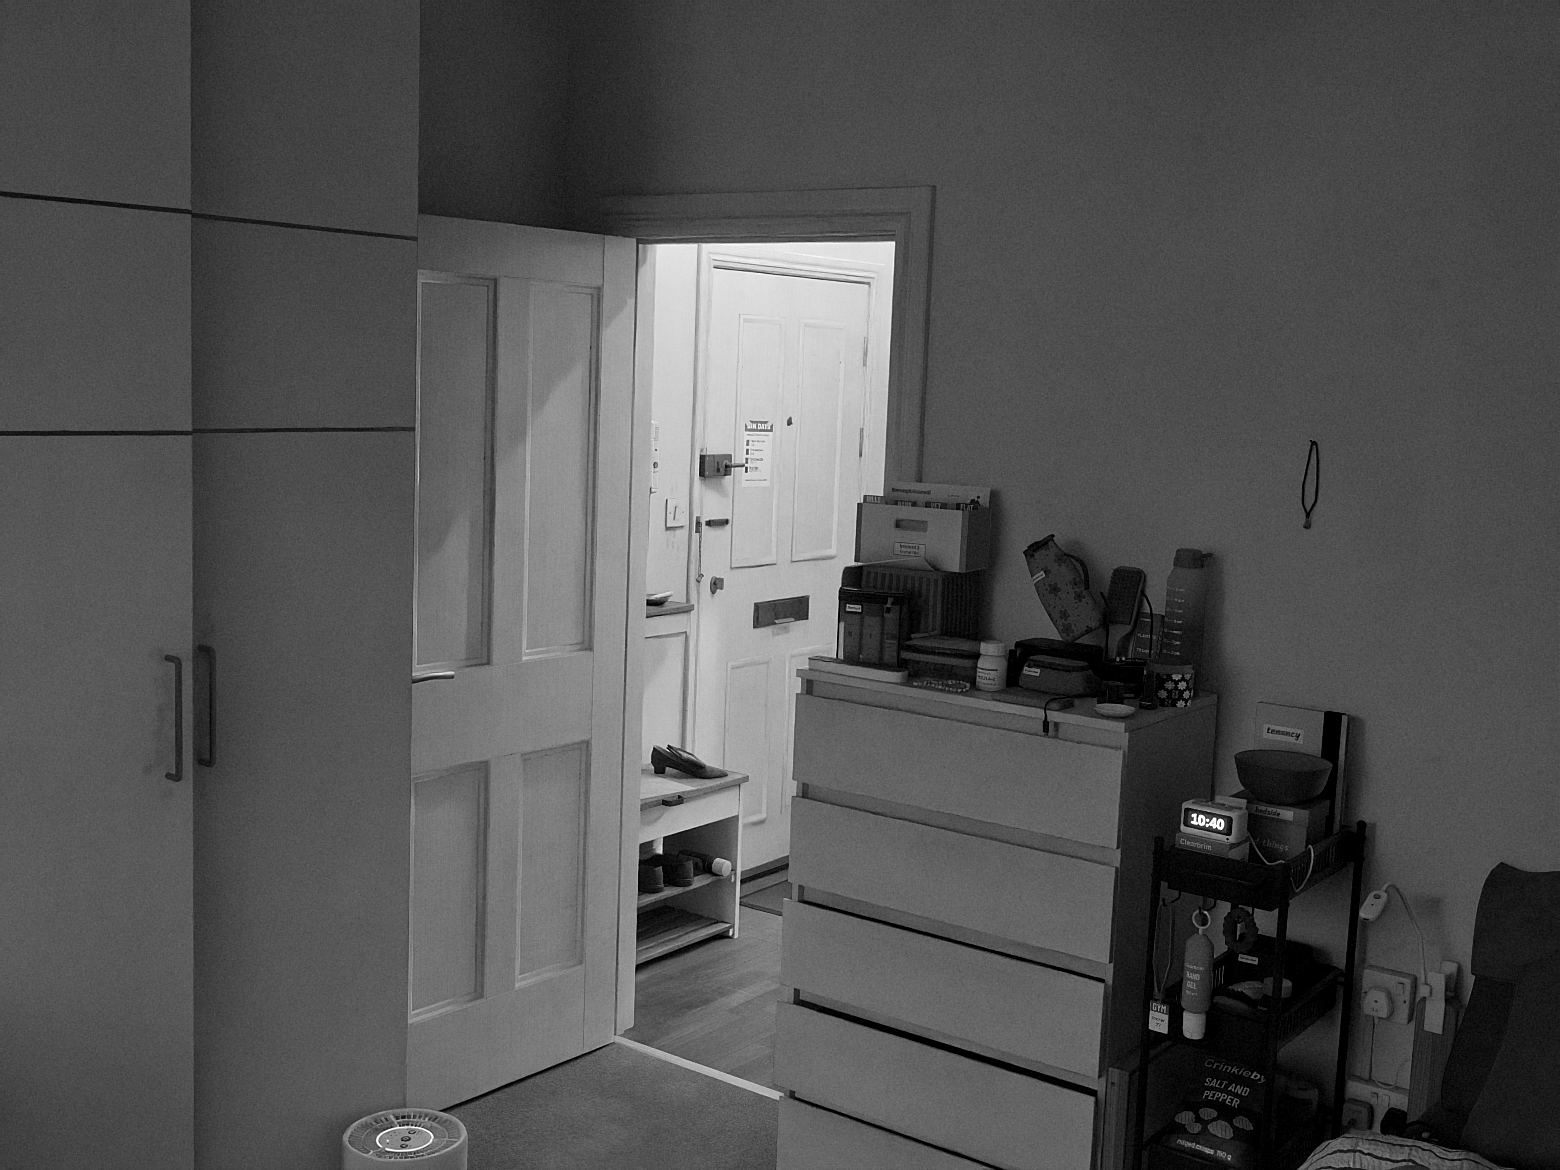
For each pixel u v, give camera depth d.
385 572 3.141
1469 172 2.982
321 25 2.904
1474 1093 2.906
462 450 3.775
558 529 4.026
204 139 2.750
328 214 2.957
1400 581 3.106
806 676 3.382
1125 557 3.422
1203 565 3.326
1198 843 2.938
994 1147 3.181
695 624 5.375
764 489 5.606
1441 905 3.107
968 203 3.571
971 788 3.177
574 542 4.072
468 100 3.959
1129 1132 3.116
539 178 4.163
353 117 2.977
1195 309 3.296
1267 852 3.078
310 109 2.905
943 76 3.583
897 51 3.644
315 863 3.083
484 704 3.888
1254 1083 3.033
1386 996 3.123
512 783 3.982
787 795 5.892
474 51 3.958
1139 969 3.144
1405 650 3.110
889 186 3.681
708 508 5.386
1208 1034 2.916
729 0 3.894
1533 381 2.947
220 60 2.758
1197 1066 3.106
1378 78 3.061
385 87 3.025
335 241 2.974
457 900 3.907
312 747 3.050
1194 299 3.296
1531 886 2.895
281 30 2.843
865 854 3.331
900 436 3.699
